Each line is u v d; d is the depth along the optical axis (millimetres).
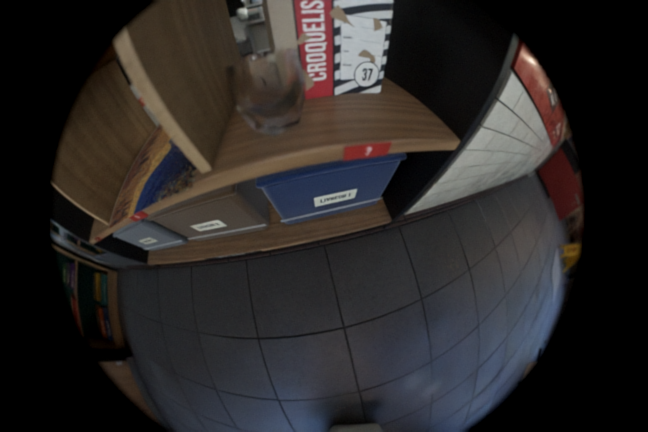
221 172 157
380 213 520
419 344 371
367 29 116
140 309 411
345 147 162
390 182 464
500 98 77
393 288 491
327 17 96
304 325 455
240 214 382
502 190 639
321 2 72
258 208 437
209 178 156
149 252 485
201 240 500
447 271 488
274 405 272
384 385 304
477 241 520
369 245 572
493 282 406
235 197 317
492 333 271
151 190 160
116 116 121
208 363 349
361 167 319
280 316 471
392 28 159
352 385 323
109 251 234
